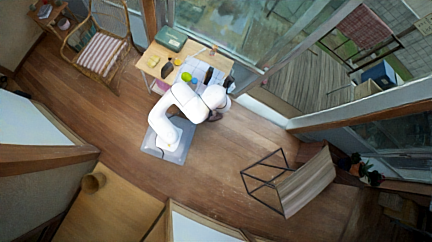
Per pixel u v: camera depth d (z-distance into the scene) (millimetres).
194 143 1549
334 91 1468
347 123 766
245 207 1292
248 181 1383
